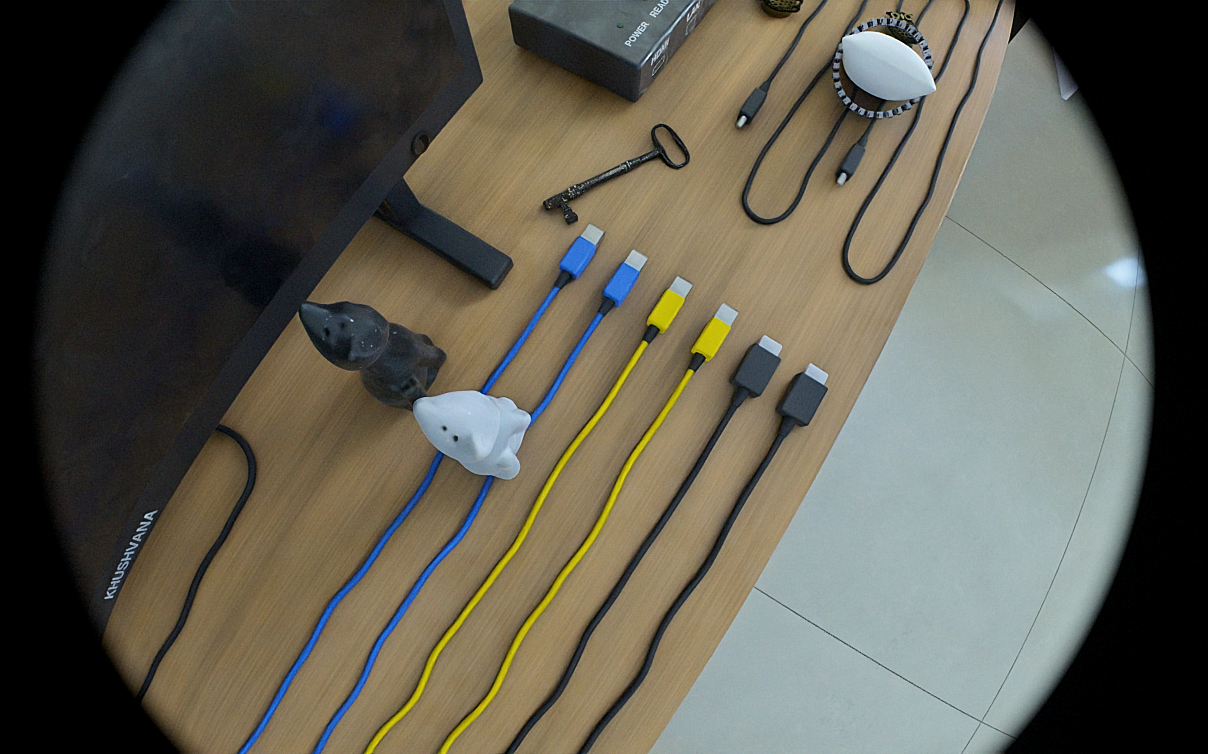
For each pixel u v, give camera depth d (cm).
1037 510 82.1
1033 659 76.4
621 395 31.7
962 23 37.7
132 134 14.1
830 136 35.1
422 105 26.9
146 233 16.7
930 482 83.6
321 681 28.3
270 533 30.1
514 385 31.9
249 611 29.1
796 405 30.4
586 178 34.8
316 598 29.3
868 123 35.7
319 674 28.4
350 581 29.2
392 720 27.5
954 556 80.9
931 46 37.4
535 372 32.1
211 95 16.1
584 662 28.6
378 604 29.3
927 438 85.1
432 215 33.1
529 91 36.4
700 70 36.7
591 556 29.8
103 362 17.6
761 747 75.3
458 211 34.4
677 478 30.7
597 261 33.6
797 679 77.4
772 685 77.3
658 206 34.3
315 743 27.5
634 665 28.5
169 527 30.2
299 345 32.6
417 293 33.2
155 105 14.3
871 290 33.0
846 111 35.5
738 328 32.6
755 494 30.4
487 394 31.8
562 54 34.8
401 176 29.0
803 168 34.9
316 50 18.9
